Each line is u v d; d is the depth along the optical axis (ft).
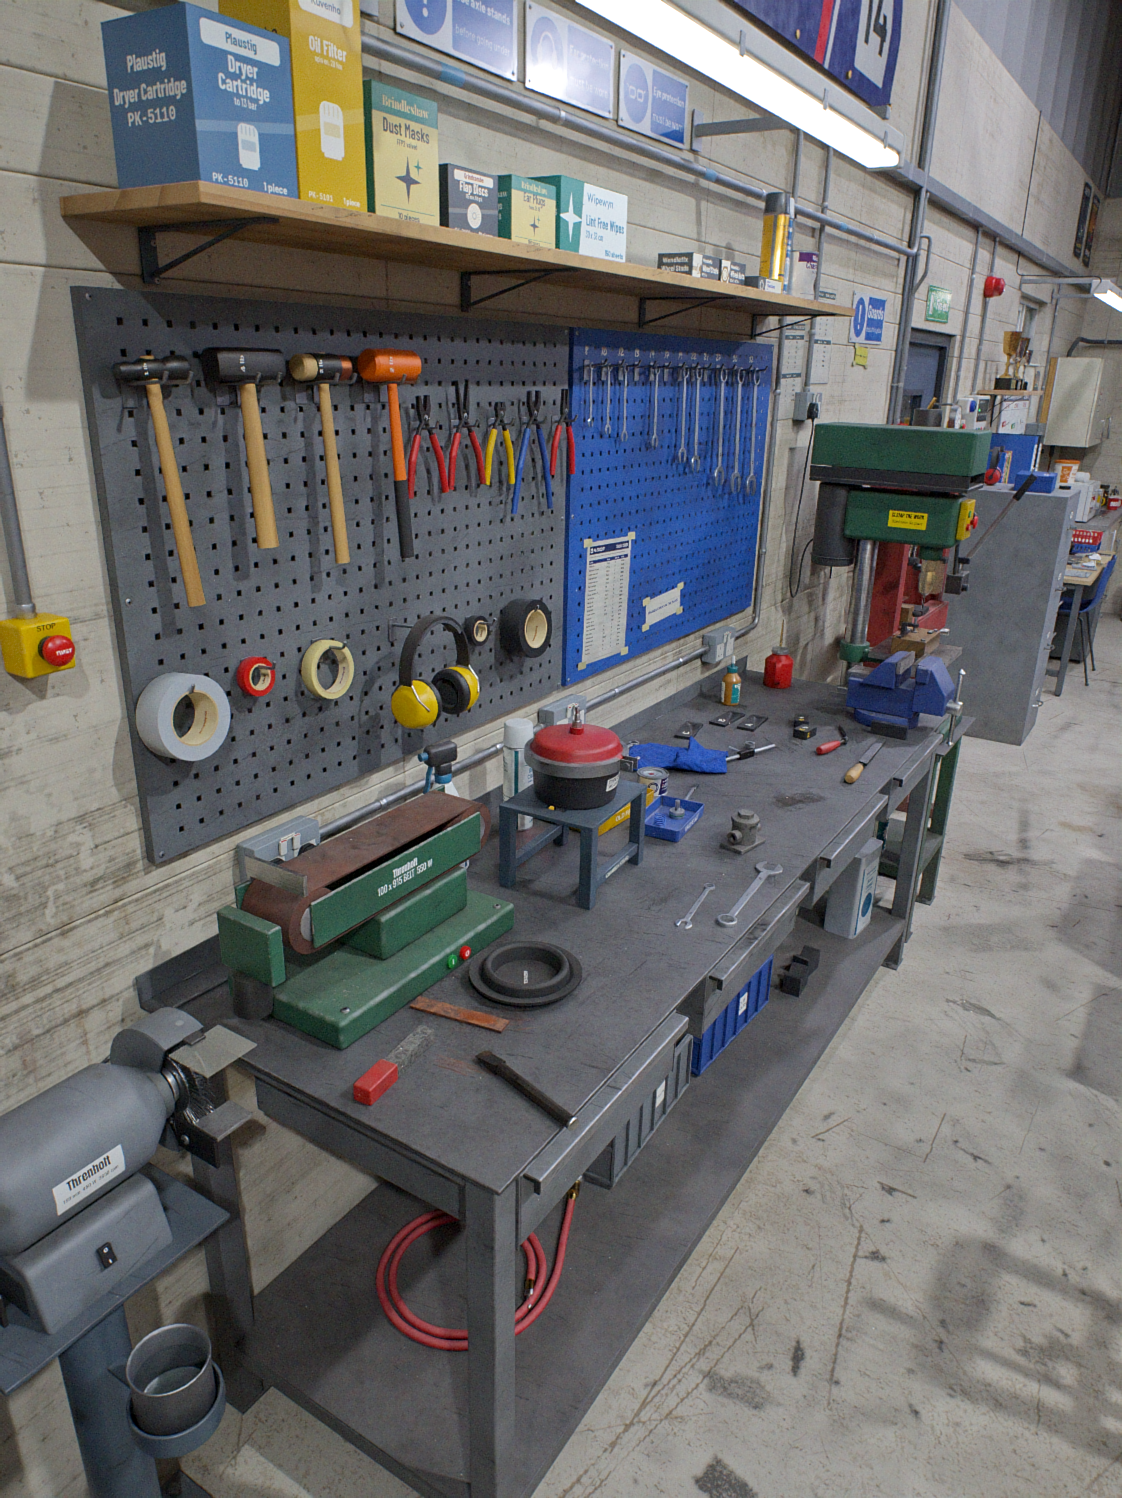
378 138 4.474
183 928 5.390
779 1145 8.544
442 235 4.693
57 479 4.282
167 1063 4.481
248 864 4.878
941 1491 5.885
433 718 5.940
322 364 5.053
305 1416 6.221
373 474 5.748
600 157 7.069
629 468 8.157
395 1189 7.202
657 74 7.402
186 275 4.584
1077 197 22.550
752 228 9.285
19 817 4.462
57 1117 3.978
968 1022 10.244
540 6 6.171
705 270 7.387
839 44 9.917
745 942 6.330
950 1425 6.266
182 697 4.969
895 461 10.457
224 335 4.729
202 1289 6.098
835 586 13.602
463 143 5.903
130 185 3.950
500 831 6.383
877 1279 7.287
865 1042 9.898
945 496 10.512
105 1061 4.862
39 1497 5.360
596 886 6.286
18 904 4.546
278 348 5.006
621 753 6.298
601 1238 6.841
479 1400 4.791
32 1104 4.028
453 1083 4.708
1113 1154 8.524
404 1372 5.883
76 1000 4.918
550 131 6.548
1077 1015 10.397
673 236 8.123
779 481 11.120
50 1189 3.840
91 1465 4.578
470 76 5.578
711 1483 5.904
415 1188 4.868
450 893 5.726
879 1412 6.338
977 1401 6.418
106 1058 4.872
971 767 16.978
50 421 4.202
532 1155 4.290
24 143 3.877
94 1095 4.105
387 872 5.214
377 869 5.141
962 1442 6.164
